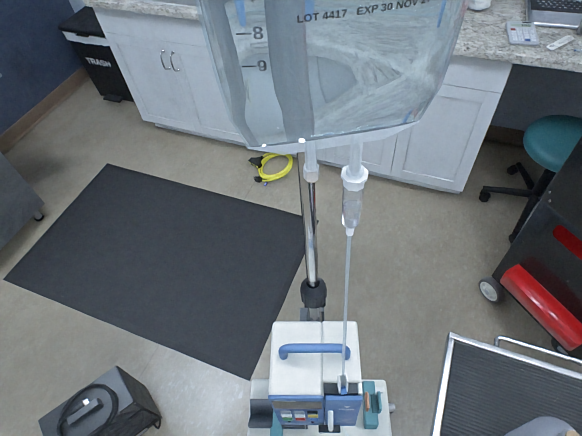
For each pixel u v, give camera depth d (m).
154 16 1.978
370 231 2.128
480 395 0.823
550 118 1.840
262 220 2.211
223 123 2.403
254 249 2.098
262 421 0.892
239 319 1.867
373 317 1.837
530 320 1.775
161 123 2.616
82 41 2.654
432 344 1.742
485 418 0.797
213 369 1.745
